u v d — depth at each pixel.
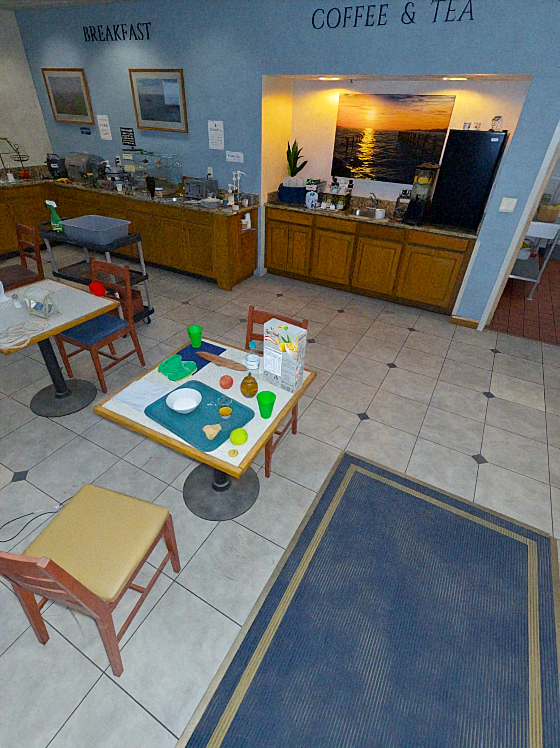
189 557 1.867
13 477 2.225
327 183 4.709
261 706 1.415
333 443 2.544
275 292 4.626
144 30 4.207
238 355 2.028
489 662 1.557
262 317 2.258
